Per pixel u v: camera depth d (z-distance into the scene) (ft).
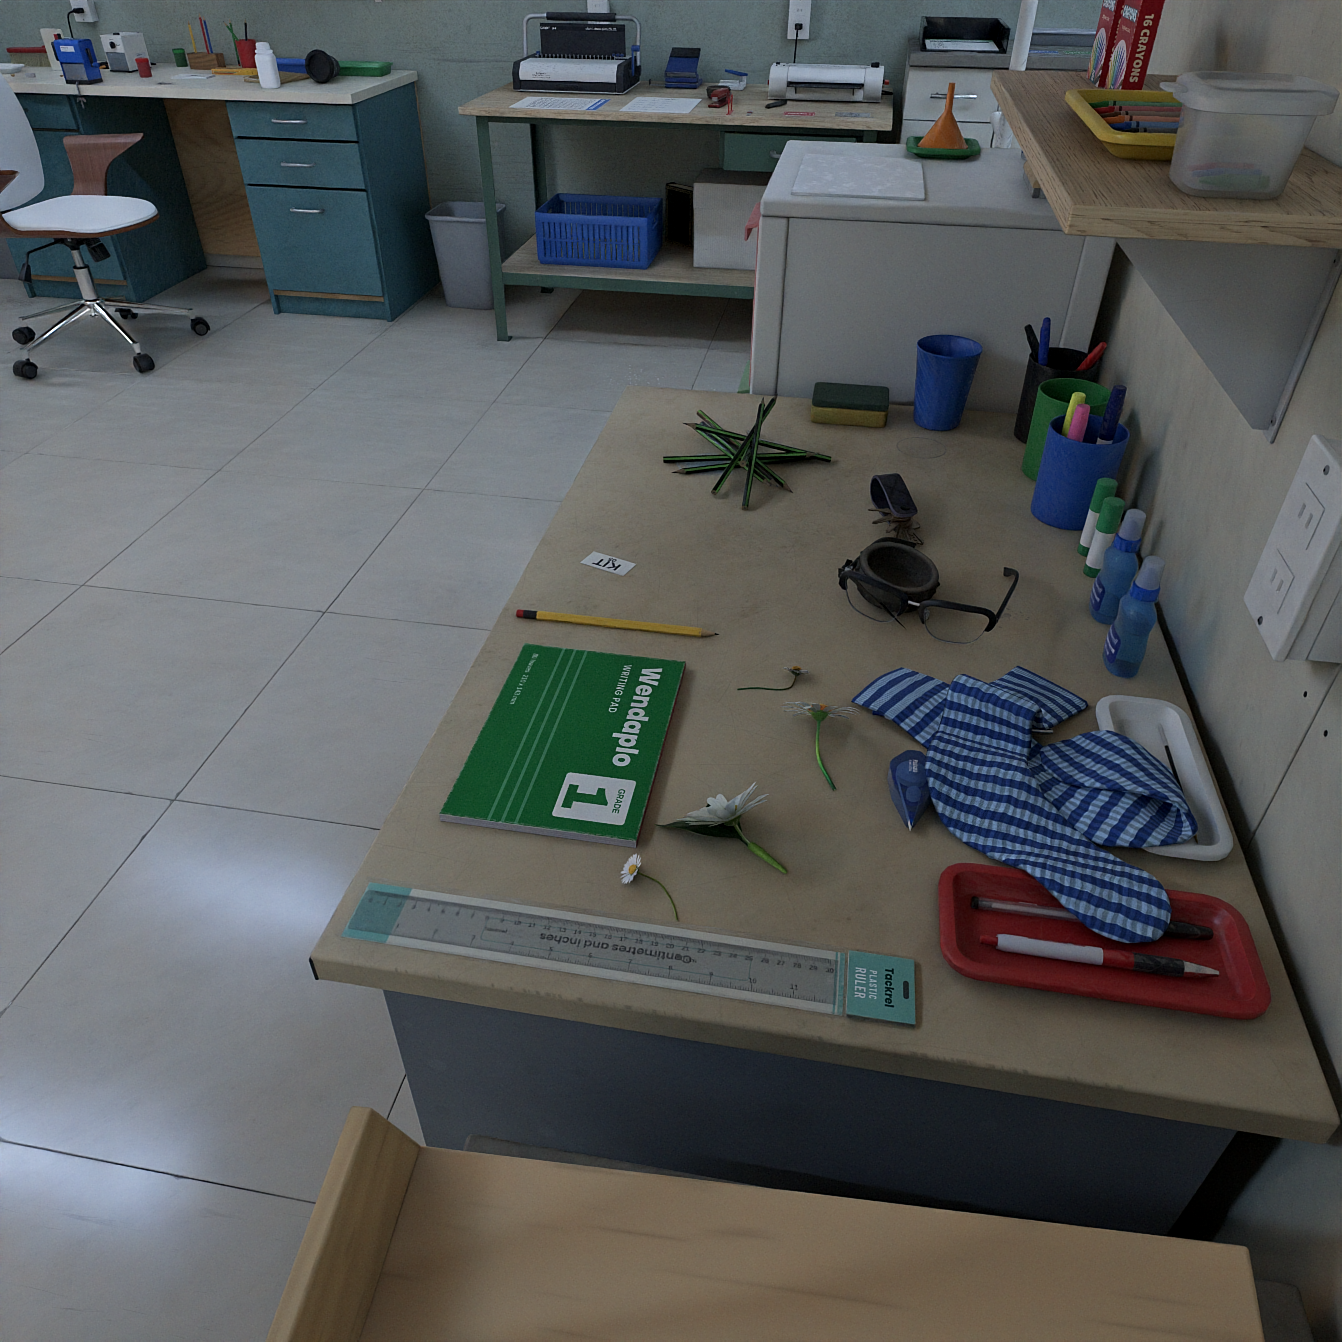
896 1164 2.256
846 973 2.028
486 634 7.138
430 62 12.201
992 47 10.238
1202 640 2.781
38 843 5.544
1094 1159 2.105
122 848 5.517
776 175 4.298
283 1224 3.956
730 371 11.147
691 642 2.932
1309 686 2.161
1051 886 2.122
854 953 2.052
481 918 2.132
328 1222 1.184
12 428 9.875
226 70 11.819
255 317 12.521
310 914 5.164
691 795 2.430
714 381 10.913
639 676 2.762
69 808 5.758
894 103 11.591
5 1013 4.699
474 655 6.939
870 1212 1.178
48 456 9.383
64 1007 4.725
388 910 2.148
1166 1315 1.045
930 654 2.890
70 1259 3.851
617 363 11.326
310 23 12.180
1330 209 1.957
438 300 13.081
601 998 1.980
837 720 2.655
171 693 6.594
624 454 3.925
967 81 10.091
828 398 4.124
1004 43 10.127
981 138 10.366
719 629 2.984
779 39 11.417
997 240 3.930
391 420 10.063
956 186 4.146
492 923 2.122
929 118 10.342
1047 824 2.310
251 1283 3.787
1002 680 2.761
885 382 4.344
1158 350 3.461
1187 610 2.918
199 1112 4.319
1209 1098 1.820
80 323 12.319
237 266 14.181
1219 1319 1.032
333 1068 4.484
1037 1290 1.087
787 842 2.310
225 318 12.487
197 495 8.782
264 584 7.647
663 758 2.535
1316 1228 1.902
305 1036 4.610
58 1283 3.784
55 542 8.133
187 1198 4.033
